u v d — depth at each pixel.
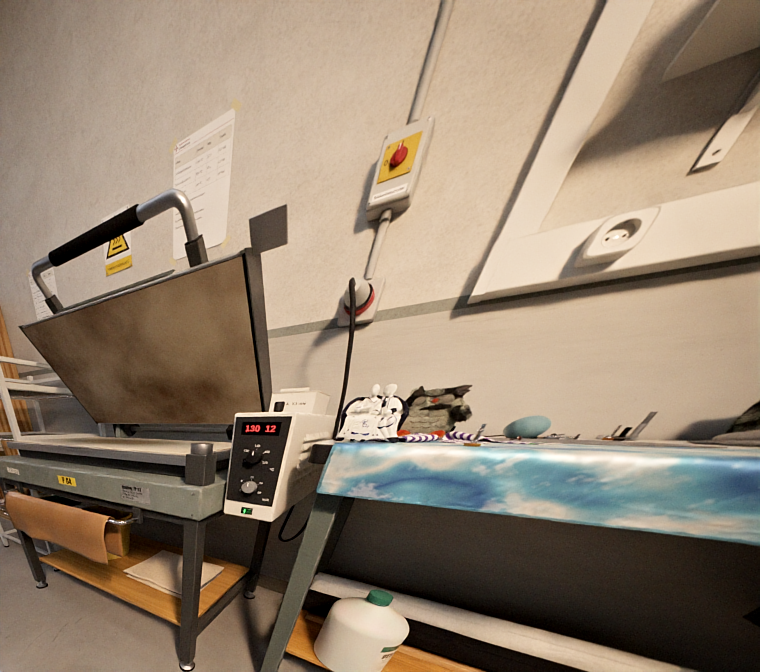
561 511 0.347
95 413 1.255
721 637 0.697
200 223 0.908
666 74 0.454
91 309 0.777
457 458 0.380
